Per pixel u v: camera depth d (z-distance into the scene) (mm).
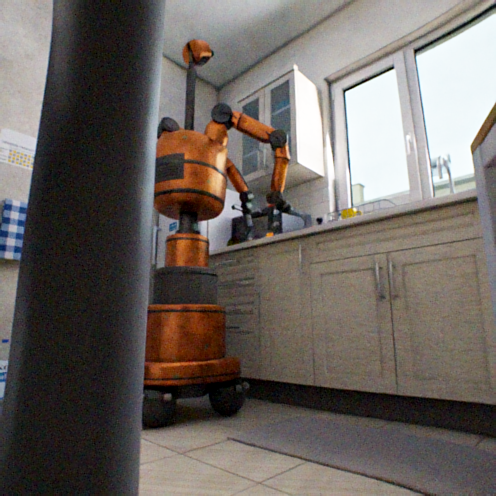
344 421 1521
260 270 2076
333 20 2732
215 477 936
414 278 1481
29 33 2360
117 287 99
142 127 114
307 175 2550
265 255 2067
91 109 105
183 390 1526
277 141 1824
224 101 3531
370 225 1650
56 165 101
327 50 2729
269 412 1706
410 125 2256
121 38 113
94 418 90
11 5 2324
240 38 2988
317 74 2763
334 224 1735
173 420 1549
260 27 2874
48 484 83
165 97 3122
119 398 96
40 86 2353
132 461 98
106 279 98
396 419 1504
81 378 90
